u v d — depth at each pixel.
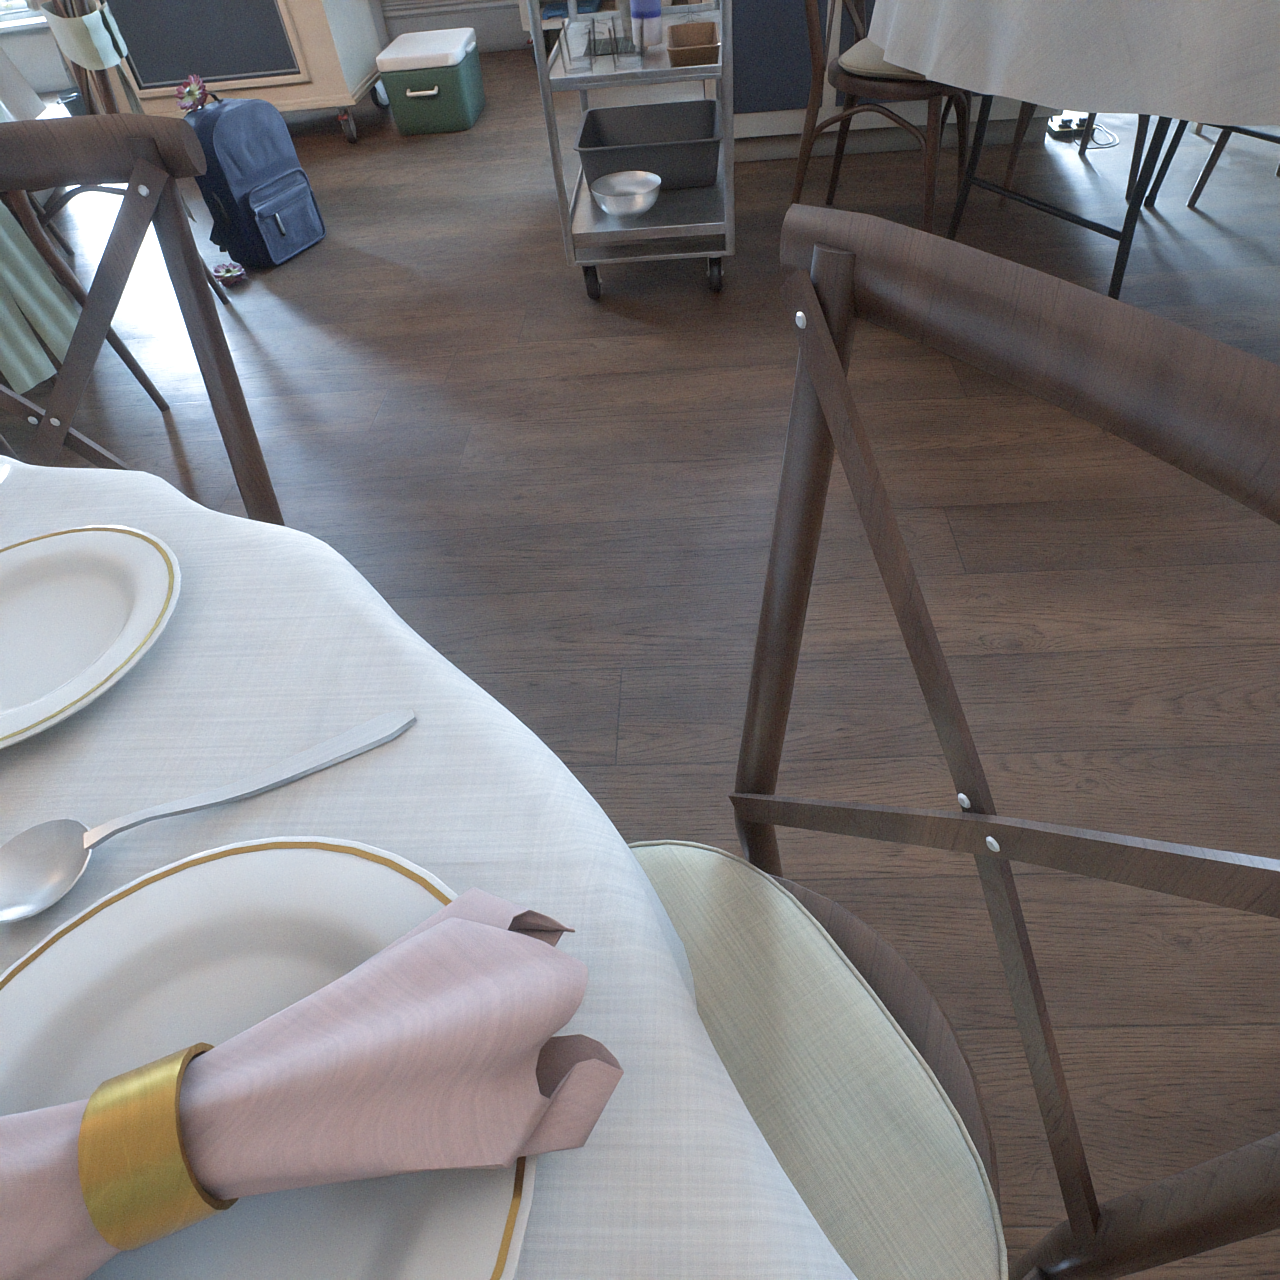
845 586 1.470
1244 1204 0.343
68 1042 0.270
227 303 2.502
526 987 0.238
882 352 2.012
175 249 0.685
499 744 0.353
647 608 1.469
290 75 3.348
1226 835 1.096
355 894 0.293
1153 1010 0.955
